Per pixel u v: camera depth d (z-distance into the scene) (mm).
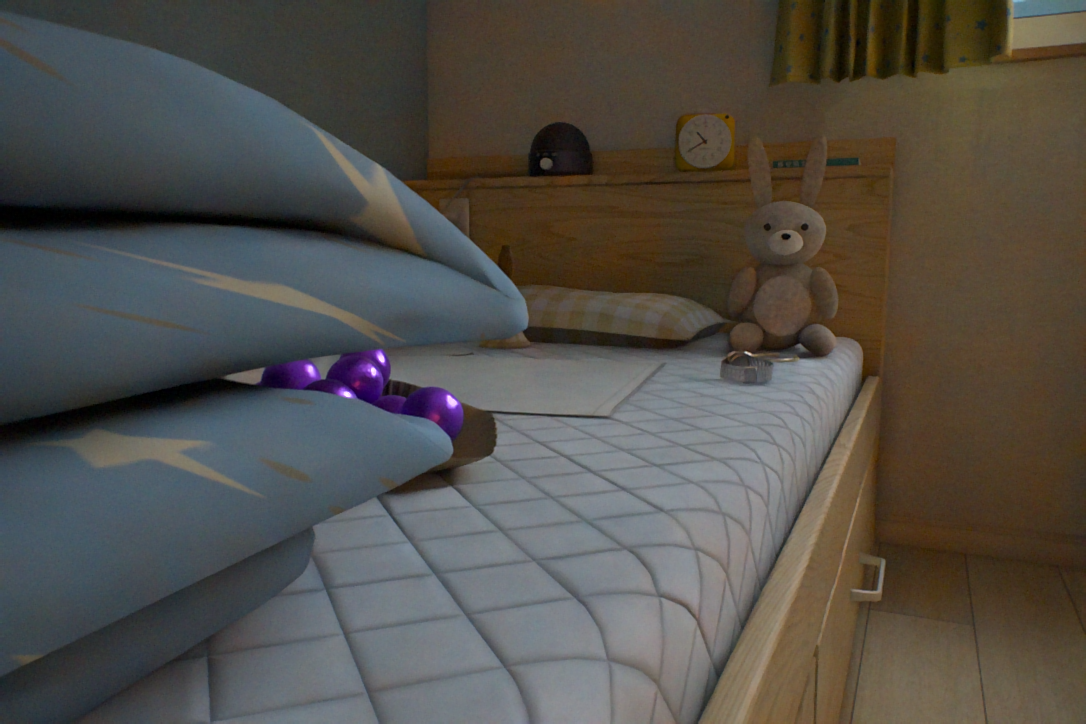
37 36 215
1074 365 1595
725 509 543
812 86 1711
